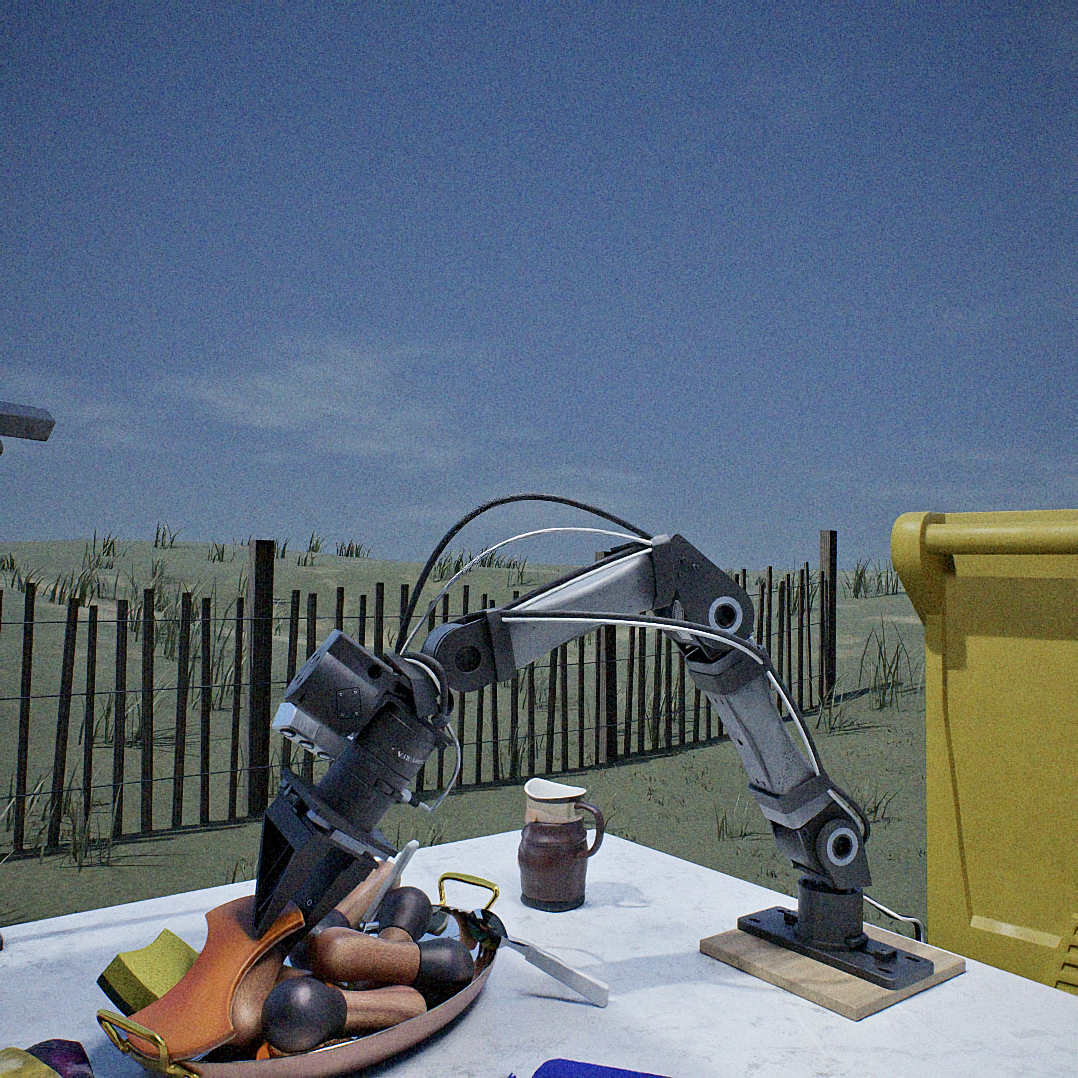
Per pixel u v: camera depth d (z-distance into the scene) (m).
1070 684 2.023
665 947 1.000
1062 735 2.032
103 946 0.977
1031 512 2.083
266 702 4.014
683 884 1.206
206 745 3.839
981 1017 0.857
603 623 0.793
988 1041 0.813
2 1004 0.846
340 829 0.771
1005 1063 0.776
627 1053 0.777
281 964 0.778
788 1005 0.871
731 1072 0.751
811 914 0.954
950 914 2.160
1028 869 2.071
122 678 3.655
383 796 0.790
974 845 2.148
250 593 3.981
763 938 0.993
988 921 2.120
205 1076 0.675
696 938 1.027
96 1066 0.744
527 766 4.824
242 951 0.744
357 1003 0.727
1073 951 1.989
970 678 2.162
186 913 1.073
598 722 5.111
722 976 0.931
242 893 1.142
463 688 0.815
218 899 1.120
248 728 3.953
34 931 1.015
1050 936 2.036
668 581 0.871
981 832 2.138
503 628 0.820
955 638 2.186
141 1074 0.733
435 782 4.555
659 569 0.865
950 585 2.197
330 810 0.767
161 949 0.790
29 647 3.460
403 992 0.766
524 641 0.834
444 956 0.811
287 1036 0.675
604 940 1.016
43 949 0.968
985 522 2.148
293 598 4.043
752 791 0.971
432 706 0.805
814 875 0.969
